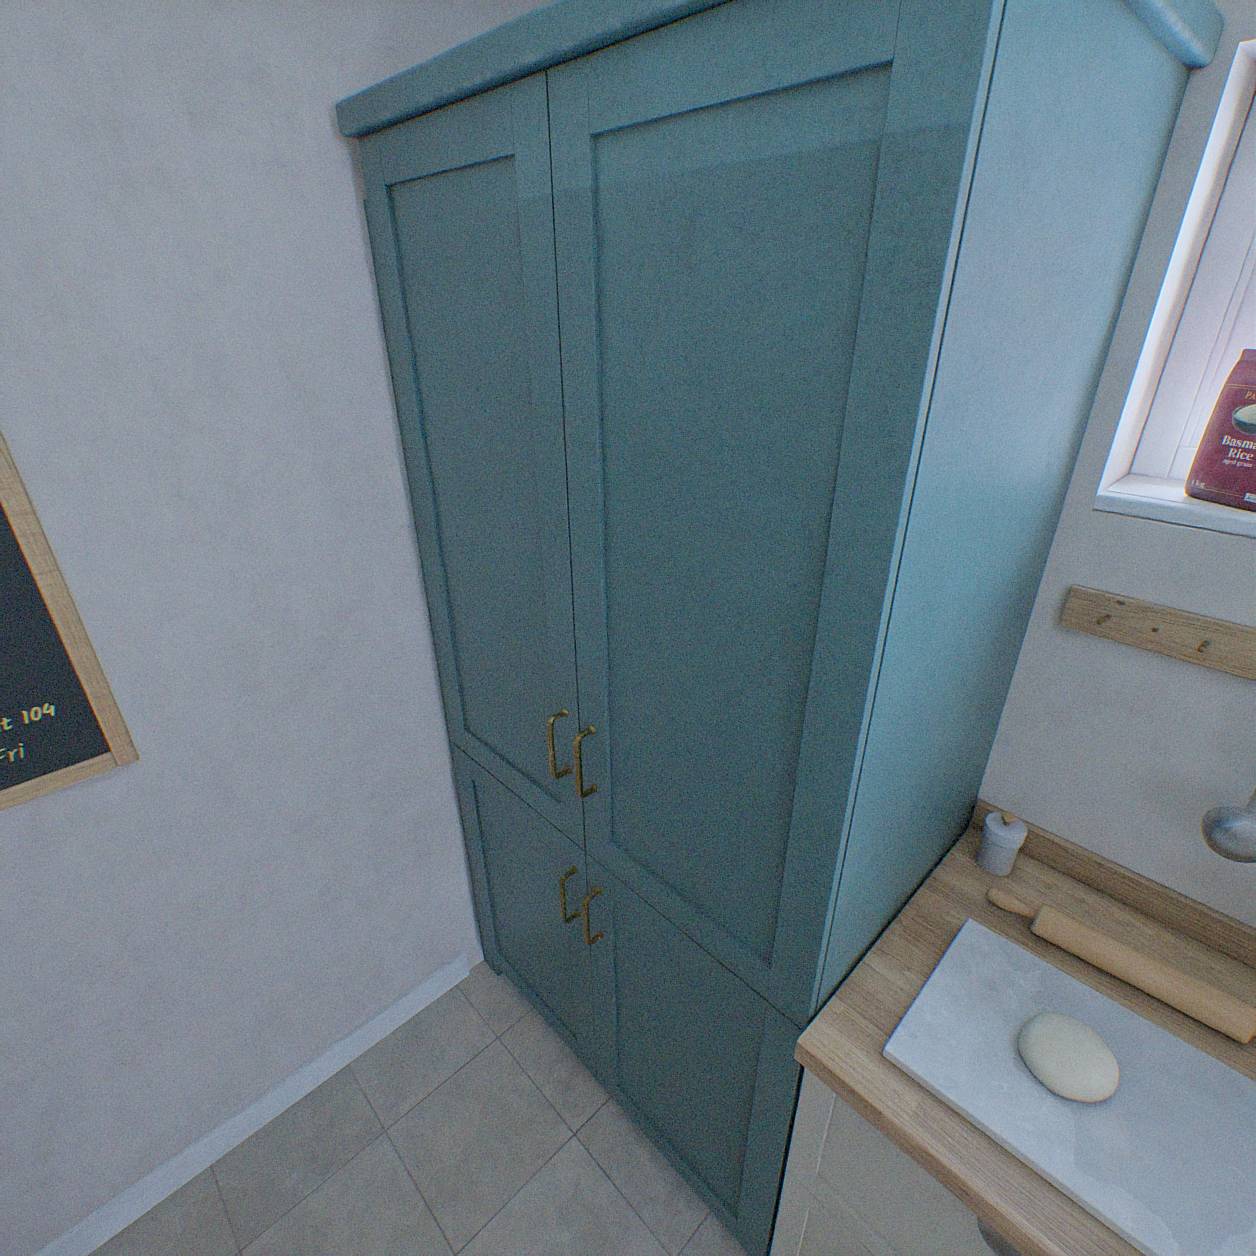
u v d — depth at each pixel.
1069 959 1.042
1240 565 0.901
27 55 0.849
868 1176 0.989
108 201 0.944
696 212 0.683
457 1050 1.819
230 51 0.983
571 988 1.592
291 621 1.315
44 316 0.936
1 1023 1.186
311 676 1.381
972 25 0.469
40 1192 1.333
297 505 1.253
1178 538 0.940
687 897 1.102
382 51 1.115
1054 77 0.552
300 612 1.322
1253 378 0.881
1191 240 0.898
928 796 1.026
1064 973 1.001
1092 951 1.013
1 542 0.973
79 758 1.130
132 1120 1.421
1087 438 0.979
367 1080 1.751
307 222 1.119
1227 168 0.909
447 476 1.234
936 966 1.033
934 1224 0.917
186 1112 1.507
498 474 1.107
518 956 1.791
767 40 0.571
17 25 0.836
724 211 0.660
